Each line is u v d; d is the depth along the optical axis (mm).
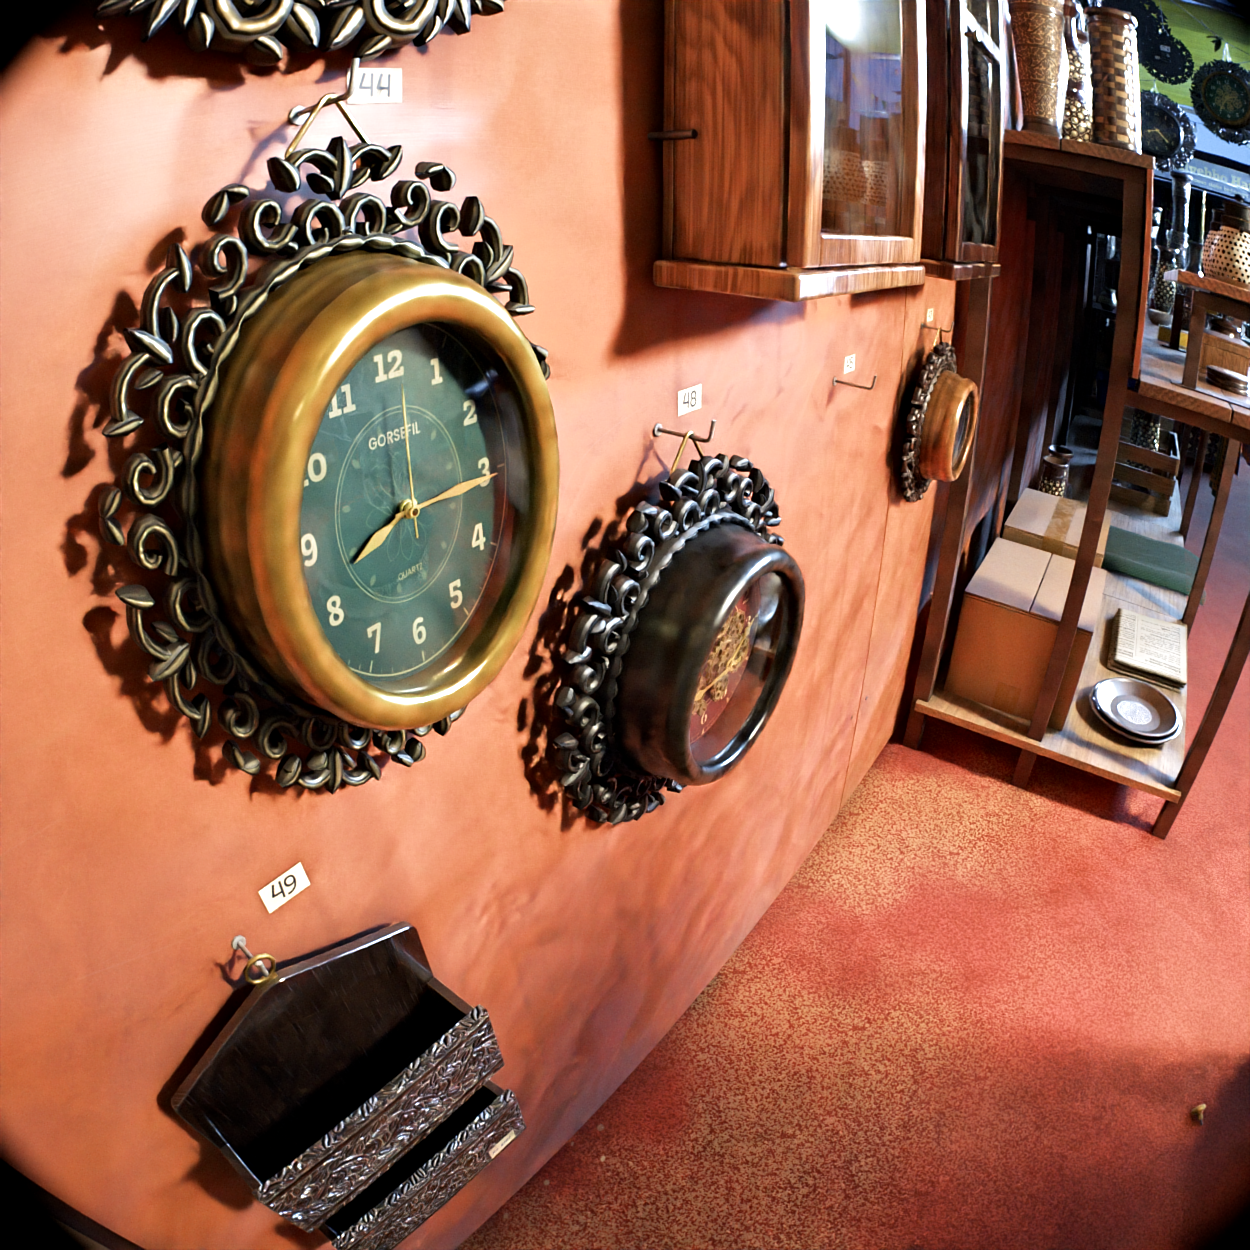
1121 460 2659
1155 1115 703
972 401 990
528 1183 739
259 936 344
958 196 626
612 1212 706
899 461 1000
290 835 351
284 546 227
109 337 211
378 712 287
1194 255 1929
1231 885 1038
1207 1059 753
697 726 601
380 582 296
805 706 948
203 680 290
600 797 538
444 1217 590
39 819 228
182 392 225
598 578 460
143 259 210
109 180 184
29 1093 217
